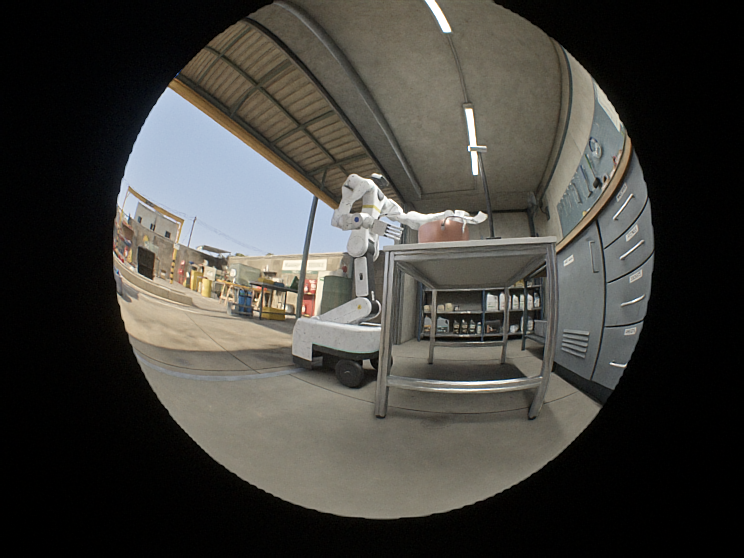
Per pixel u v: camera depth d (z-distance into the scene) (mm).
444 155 2504
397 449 451
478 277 1418
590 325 564
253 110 2584
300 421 565
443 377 1304
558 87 919
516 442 327
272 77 1937
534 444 248
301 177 3562
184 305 2209
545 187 2420
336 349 1148
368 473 301
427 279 1506
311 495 126
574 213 1572
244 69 1635
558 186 1947
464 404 801
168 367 387
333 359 1278
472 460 315
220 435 228
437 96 1632
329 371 1326
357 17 771
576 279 810
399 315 2895
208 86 1548
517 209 3562
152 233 5649
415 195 3149
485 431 491
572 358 667
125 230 2082
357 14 733
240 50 1174
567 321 865
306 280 7071
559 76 753
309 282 6996
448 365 1643
